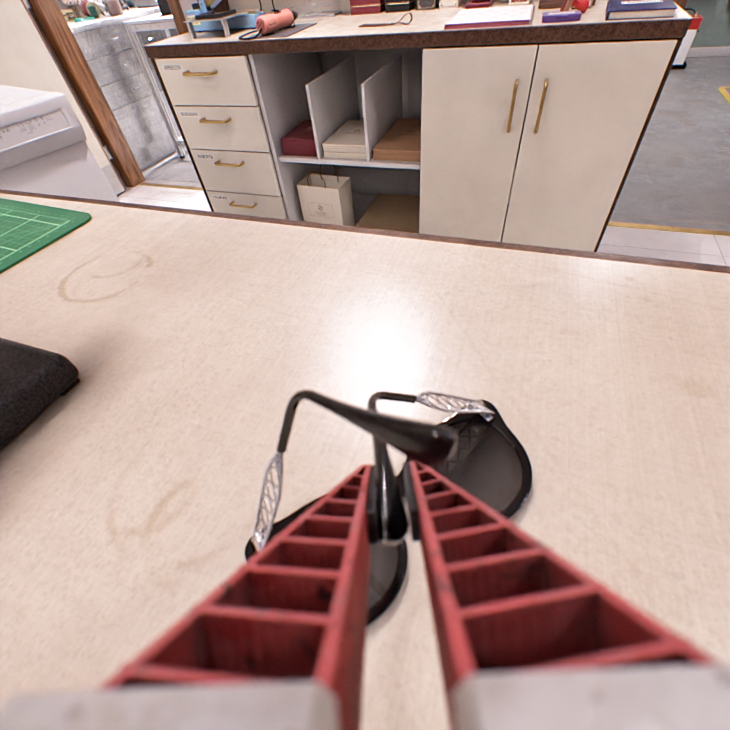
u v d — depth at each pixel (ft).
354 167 7.040
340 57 5.868
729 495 0.552
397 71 5.382
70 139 3.886
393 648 0.466
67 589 0.542
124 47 8.970
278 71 5.081
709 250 5.813
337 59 5.901
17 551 0.584
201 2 5.080
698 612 0.464
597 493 0.570
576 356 0.750
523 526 0.547
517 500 0.556
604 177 4.167
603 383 0.702
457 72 3.950
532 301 0.870
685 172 7.559
